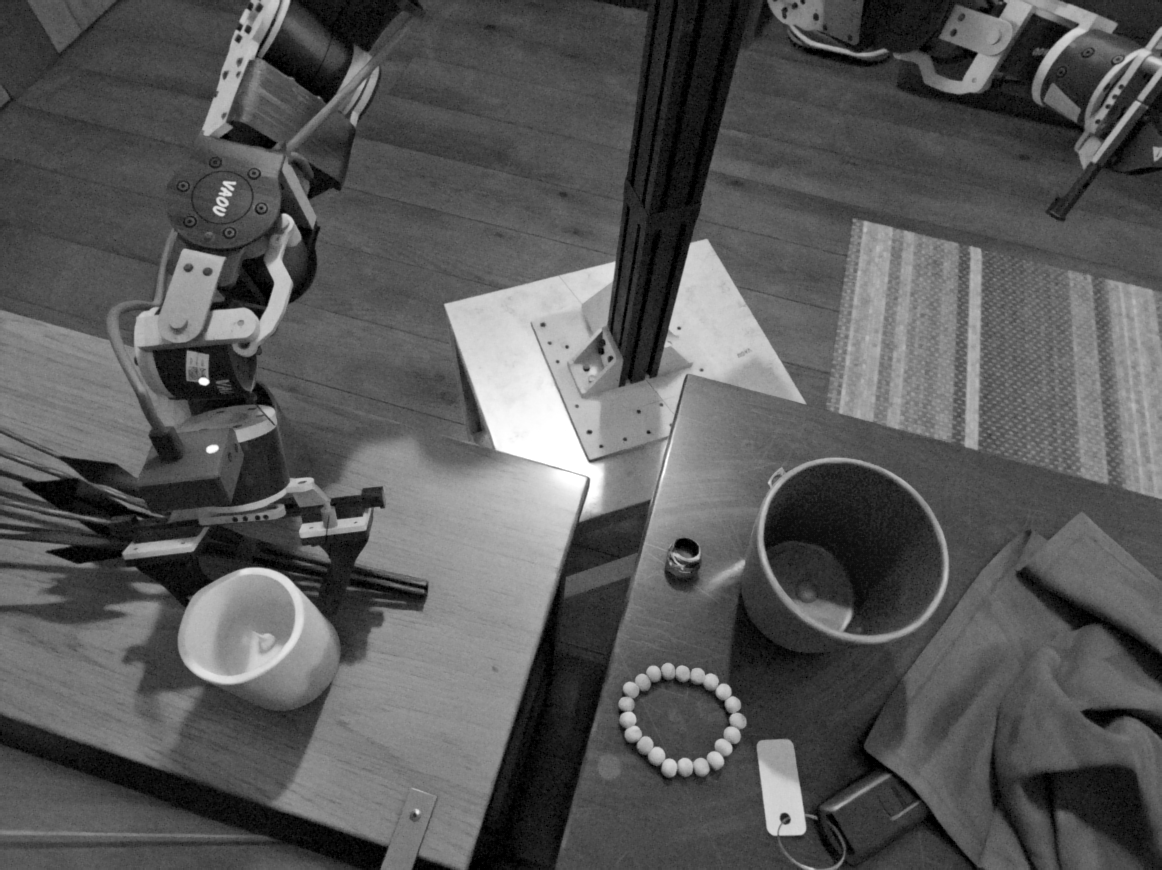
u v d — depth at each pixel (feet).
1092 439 5.239
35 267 5.533
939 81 1.975
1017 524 1.686
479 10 7.417
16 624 1.781
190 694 1.724
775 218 6.188
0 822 0.891
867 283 5.857
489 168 6.307
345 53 1.603
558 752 4.068
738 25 1.937
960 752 1.433
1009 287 5.914
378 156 6.309
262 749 1.674
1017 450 5.162
